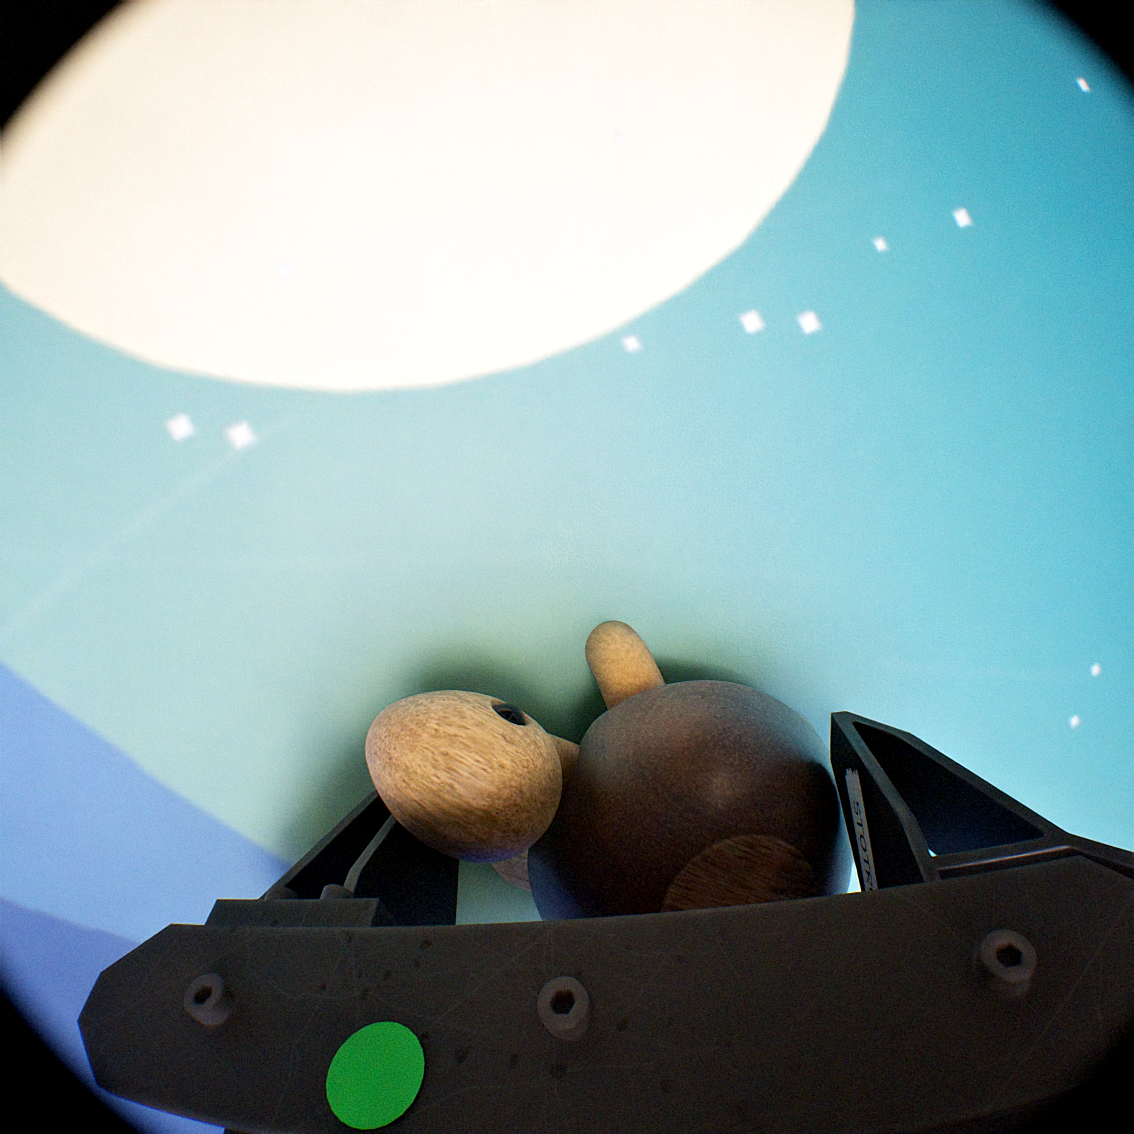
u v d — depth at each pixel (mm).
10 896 139
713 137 158
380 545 151
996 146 173
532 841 107
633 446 160
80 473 138
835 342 167
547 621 159
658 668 164
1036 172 176
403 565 152
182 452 142
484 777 101
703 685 133
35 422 135
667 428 161
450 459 152
